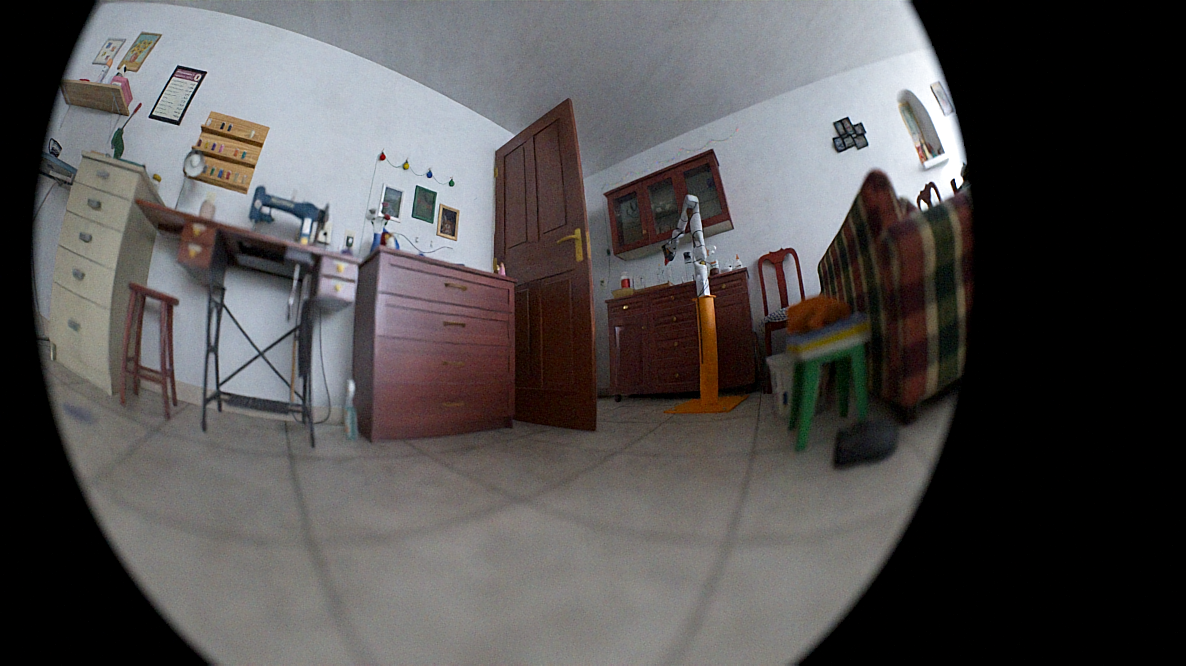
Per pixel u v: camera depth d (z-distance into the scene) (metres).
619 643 0.167
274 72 1.396
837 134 1.307
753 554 0.231
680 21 1.508
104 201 0.371
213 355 0.984
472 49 1.956
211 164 1.084
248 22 1.214
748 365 1.618
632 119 2.592
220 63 1.092
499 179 2.540
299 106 1.524
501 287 1.841
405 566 0.367
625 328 2.503
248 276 1.210
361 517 0.517
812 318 0.613
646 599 0.244
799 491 0.320
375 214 1.811
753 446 0.709
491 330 1.734
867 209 0.444
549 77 2.214
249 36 1.236
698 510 0.468
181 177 0.941
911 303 0.217
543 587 0.328
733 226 2.132
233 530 0.259
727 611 0.142
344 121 1.745
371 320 1.328
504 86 2.321
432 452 1.151
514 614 0.262
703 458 0.778
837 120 1.286
